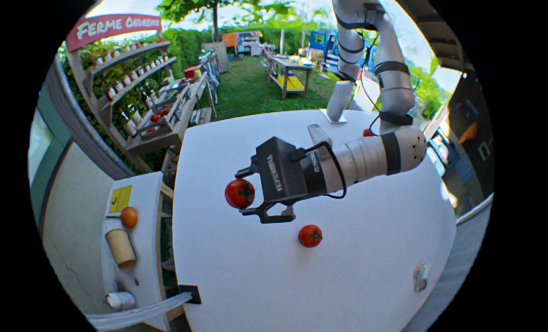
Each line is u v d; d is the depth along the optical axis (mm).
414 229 263
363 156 148
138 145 640
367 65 2699
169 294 548
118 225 324
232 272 268
